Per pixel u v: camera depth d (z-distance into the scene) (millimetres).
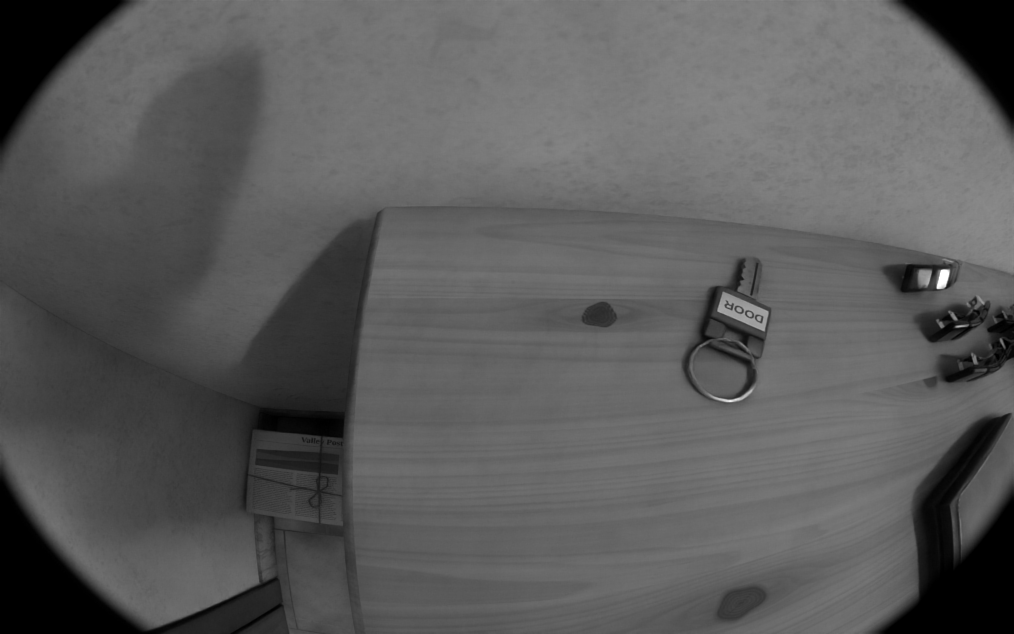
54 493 185
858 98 97
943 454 102
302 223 173
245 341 331
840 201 162
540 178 155
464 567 81
